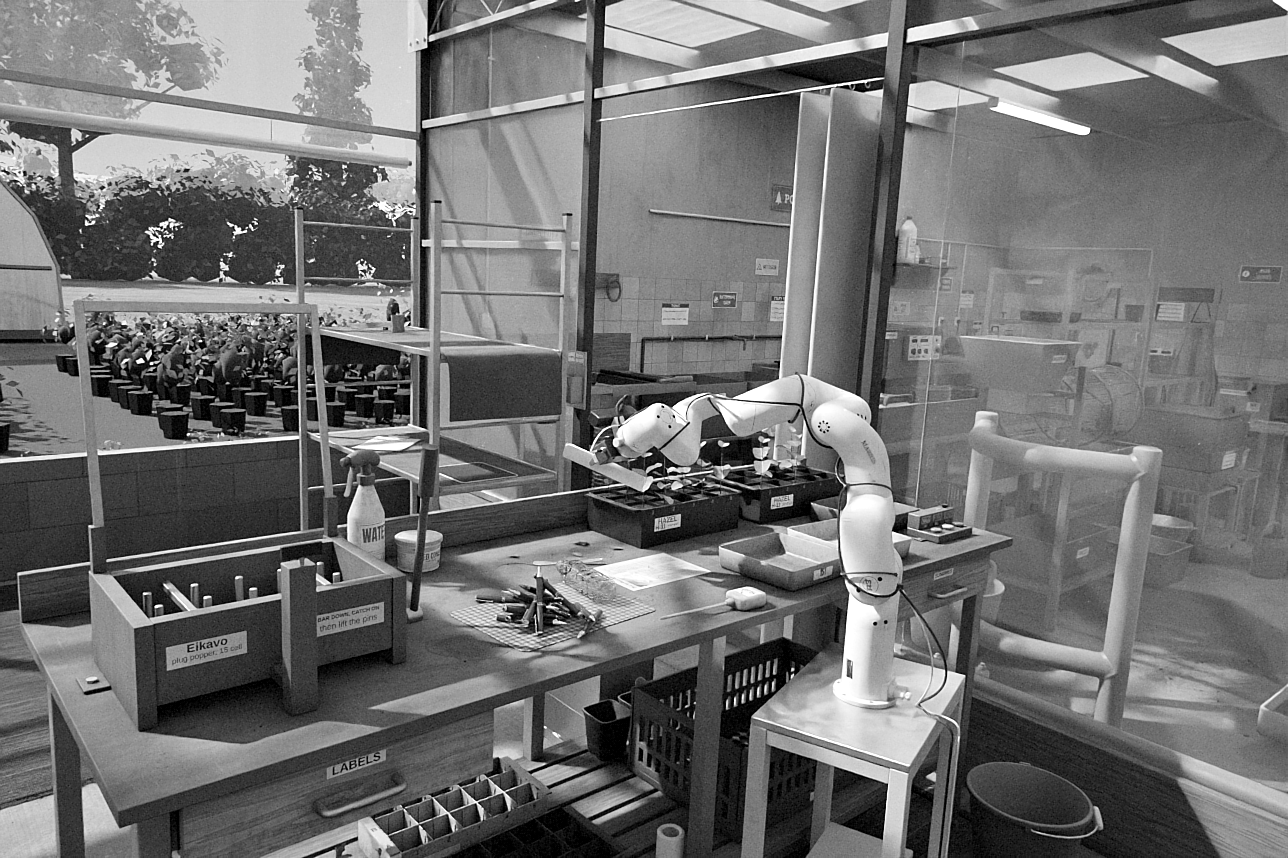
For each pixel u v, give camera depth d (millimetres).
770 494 2575
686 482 2523
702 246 6712
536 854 1947
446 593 1916
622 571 2106
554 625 1760
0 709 3099
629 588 1995
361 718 1381
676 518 2352
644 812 2235
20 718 3045
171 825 1270
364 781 1369
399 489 5492
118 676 1391
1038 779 2519
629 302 6349
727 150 6720
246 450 4875
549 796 2284
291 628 1353
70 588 1715
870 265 2978
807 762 2267
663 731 2300
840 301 3059
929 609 2362
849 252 3049
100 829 2488
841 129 2937
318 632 1470
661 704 2297
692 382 5887
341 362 4518
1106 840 2568
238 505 4895
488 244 4713
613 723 2433
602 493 2446
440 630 1722
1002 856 2335
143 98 4253
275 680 1418
